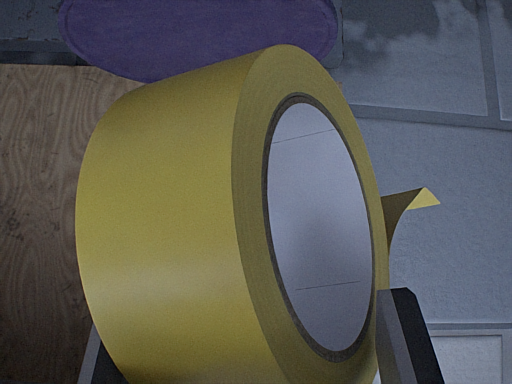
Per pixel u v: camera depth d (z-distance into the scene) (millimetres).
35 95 619
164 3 450
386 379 159
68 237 592
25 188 598
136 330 141
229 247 127
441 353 631
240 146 134
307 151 187
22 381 541
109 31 488
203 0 447
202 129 136
